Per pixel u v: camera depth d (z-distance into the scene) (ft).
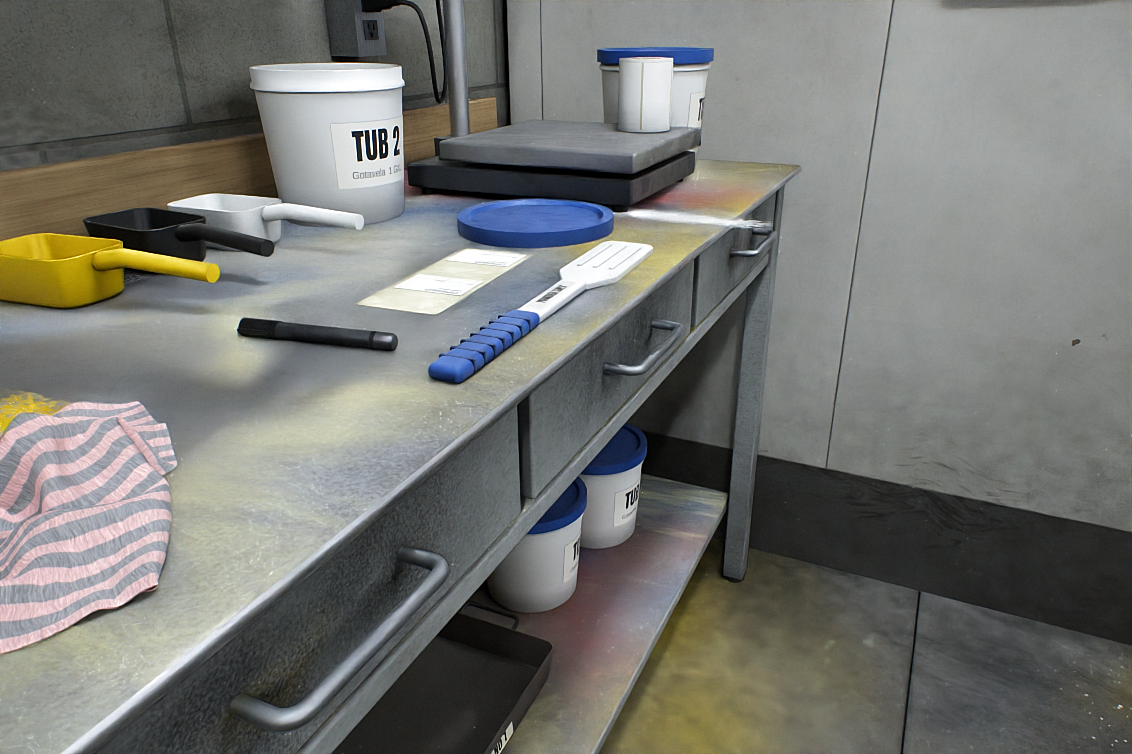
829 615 5.607
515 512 2.243
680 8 5.099
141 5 3.274
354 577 1.614
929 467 5.489
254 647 1.389
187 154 3.431
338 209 3.438
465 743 3.817
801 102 4.997
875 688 5.004
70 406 1.787
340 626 1.600
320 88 3.204
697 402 6.057
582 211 3.539
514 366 2.075
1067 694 4.972
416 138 4.825
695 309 3.611
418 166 4.054
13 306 2.529
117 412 1.829
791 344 5.583
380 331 2.315
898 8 4.609
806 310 5.452
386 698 4.072
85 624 1.201
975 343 5.078
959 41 4.544
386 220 3.583
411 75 4.876
